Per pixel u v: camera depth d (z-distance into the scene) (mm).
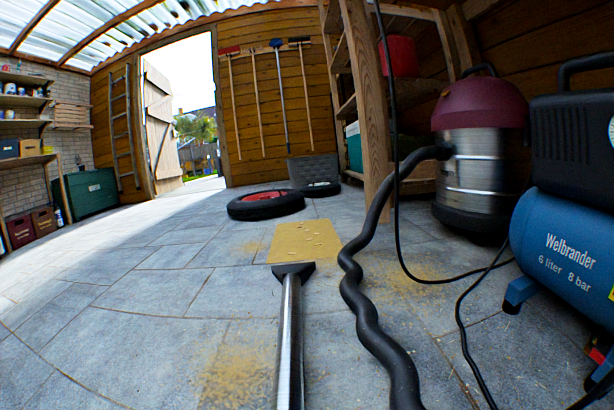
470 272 341
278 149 2345
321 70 2132
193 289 430
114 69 1981
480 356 177
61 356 174
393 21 800
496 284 291
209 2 1682
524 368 125
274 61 2097
